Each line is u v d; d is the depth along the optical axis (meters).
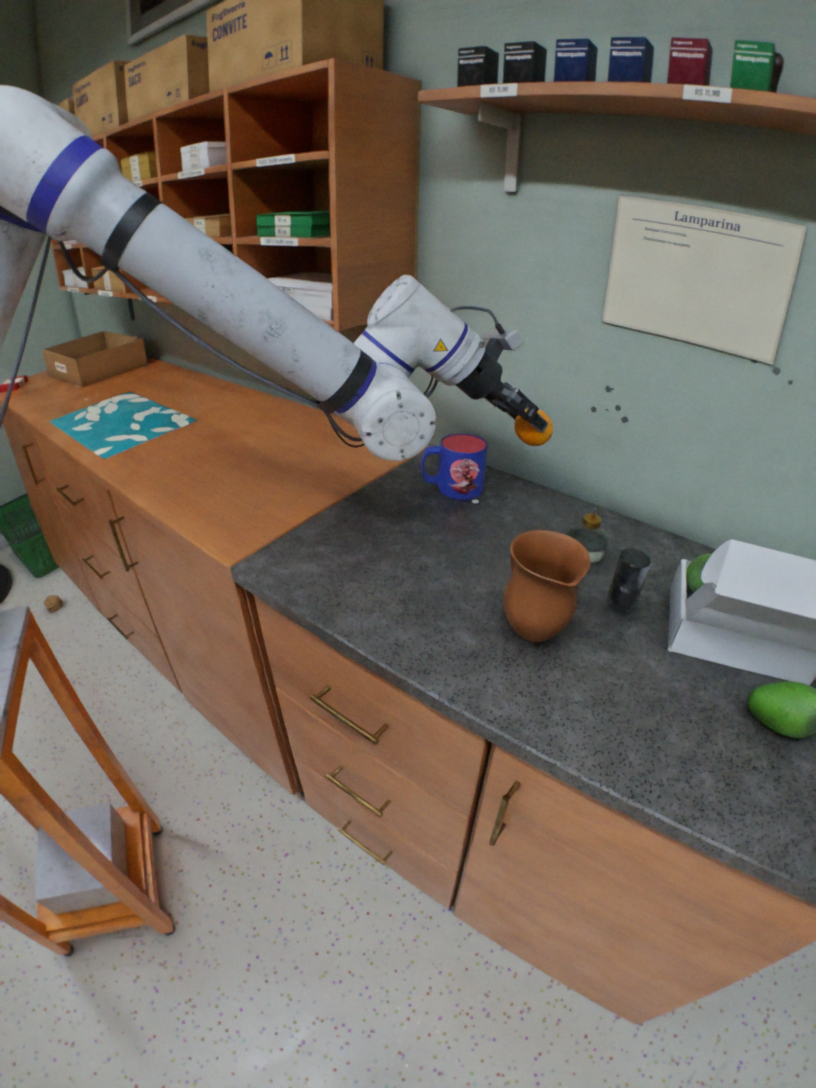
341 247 0.875
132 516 1.089
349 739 0.891
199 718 1.592
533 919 0.822
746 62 0.490
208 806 1.338
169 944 1.007
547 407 1.032
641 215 0.757
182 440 1.244
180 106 0.926
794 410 0.748
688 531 0.957
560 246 0.868
